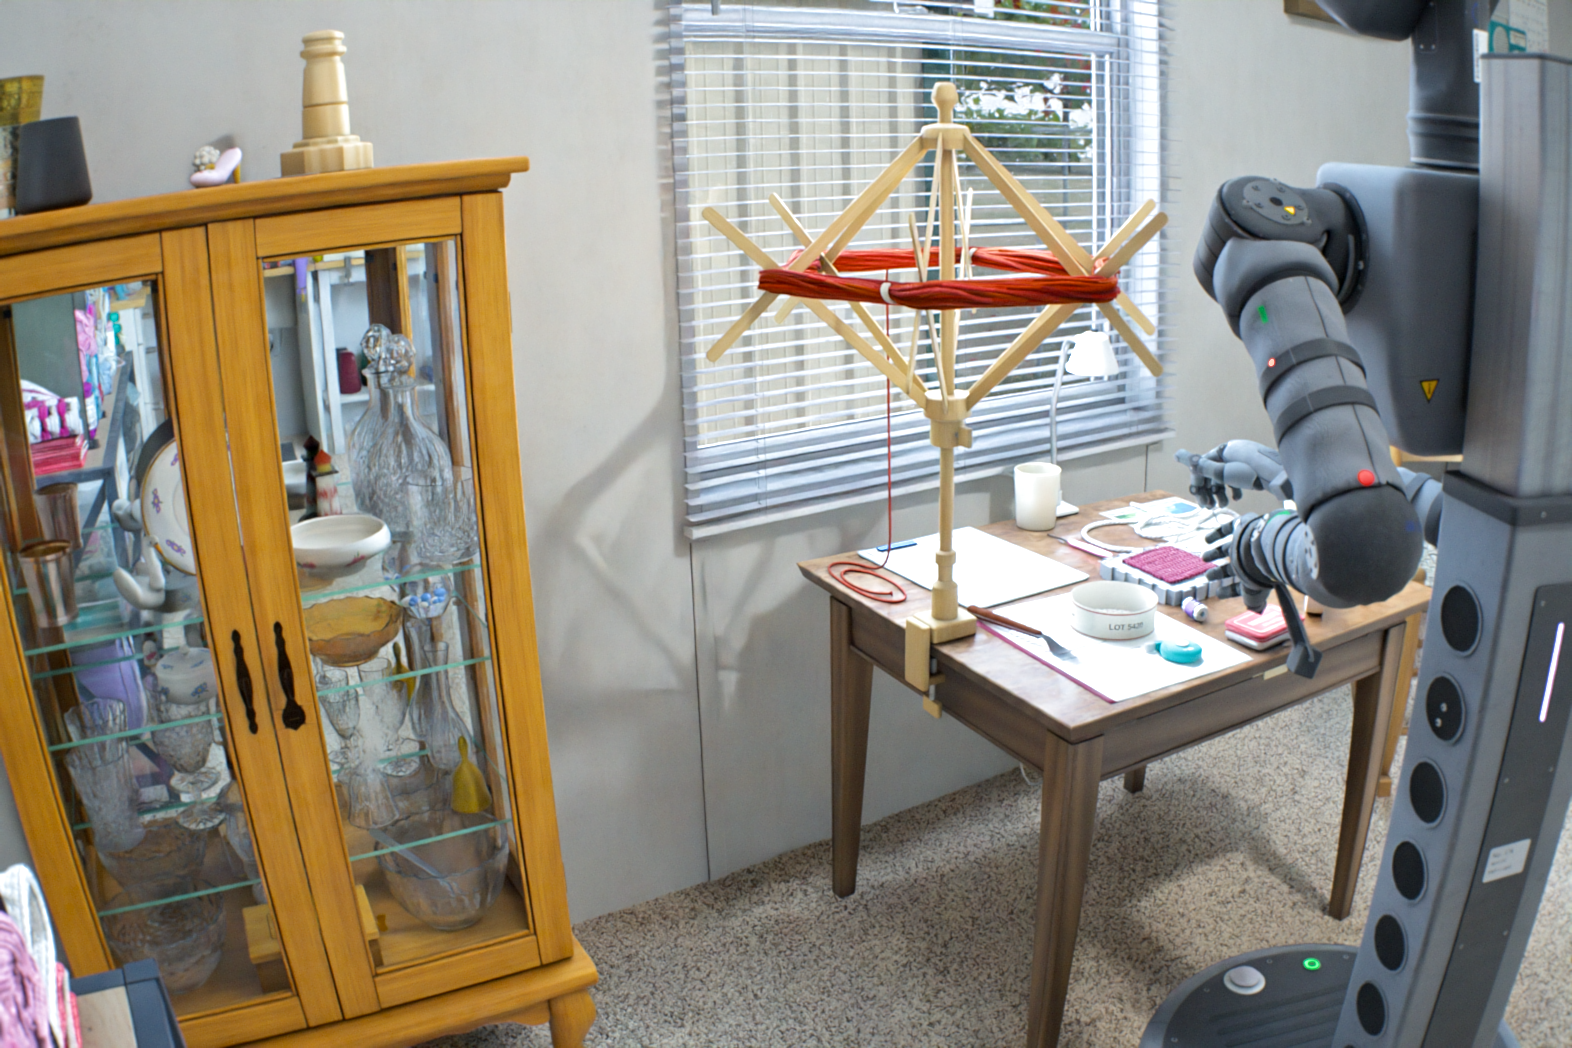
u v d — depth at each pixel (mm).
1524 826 853
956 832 1996
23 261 929
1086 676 1320
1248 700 1403
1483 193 780
